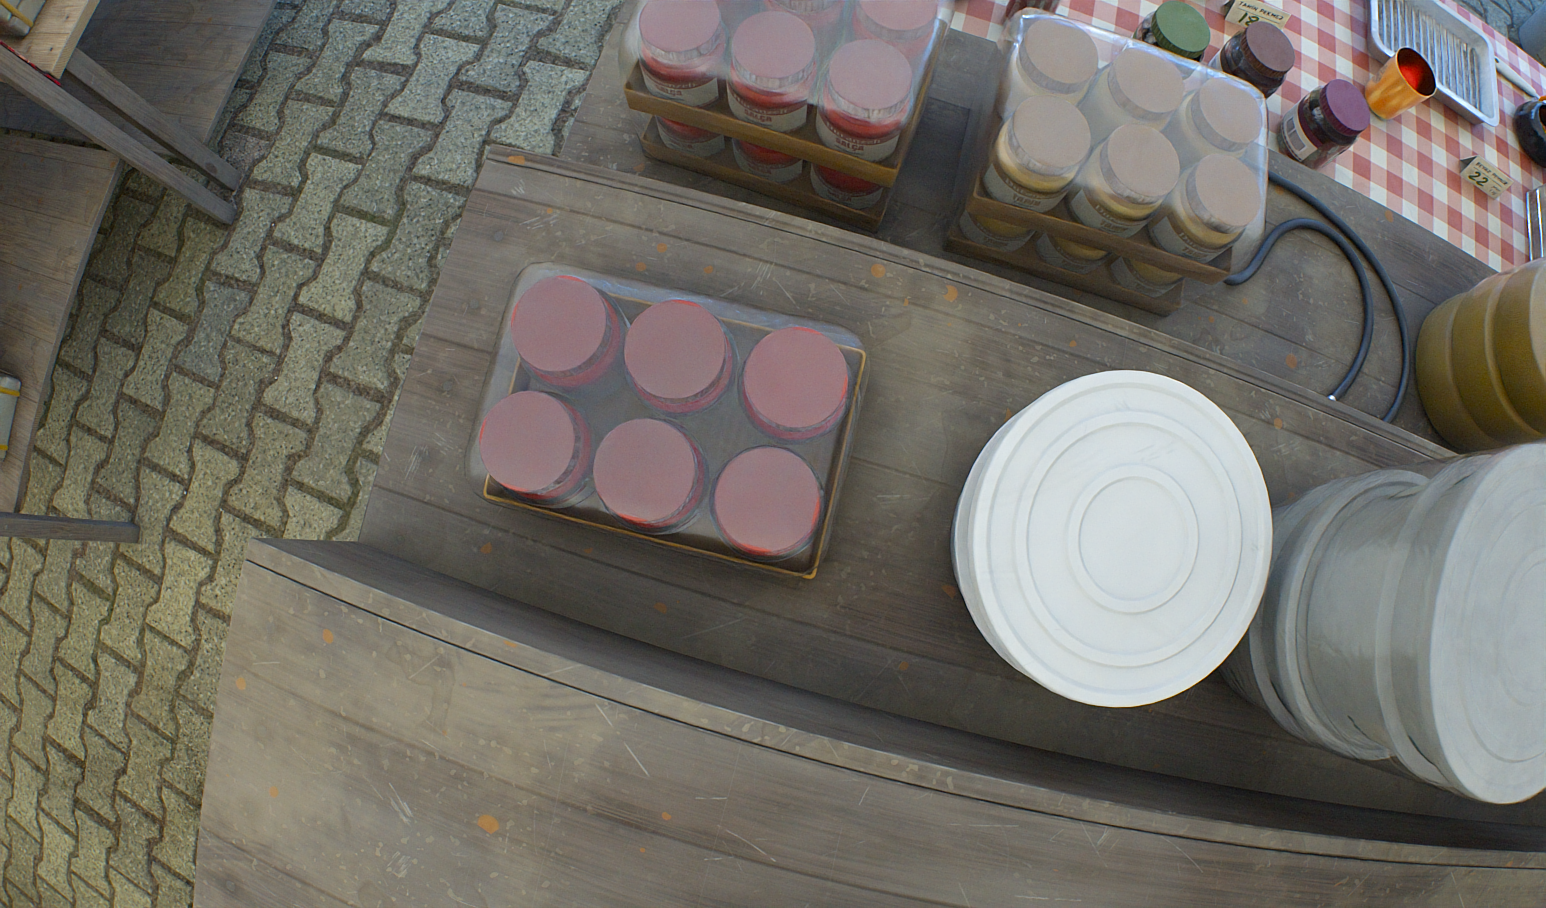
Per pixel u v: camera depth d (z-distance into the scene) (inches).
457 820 18.20
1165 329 32.14
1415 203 40.18
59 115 44.89
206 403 68.78
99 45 65.68
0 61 36.59
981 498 19.38
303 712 18.45
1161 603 19.12
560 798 18.27
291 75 72.11
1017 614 19.20
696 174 32.81
